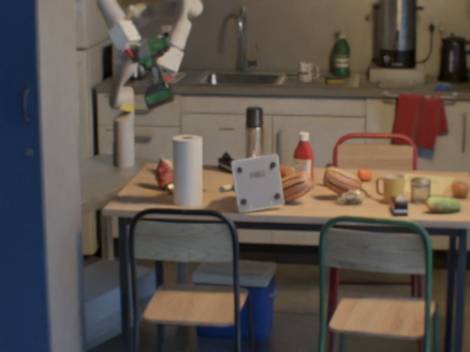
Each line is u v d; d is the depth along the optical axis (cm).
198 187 414.8
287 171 450.4
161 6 457.0
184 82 594.0
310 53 626.6
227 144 585.3
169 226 372.6
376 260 361.7
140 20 466.5
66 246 402.8
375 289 560.1
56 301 391.6
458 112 564.6
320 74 619.1
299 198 424.8
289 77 612.4
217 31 631.6
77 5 576.5
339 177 418.2
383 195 416.7
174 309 395.2
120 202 420.2
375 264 362.0
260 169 406.8
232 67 634.5
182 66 638.5
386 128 571.6
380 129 572.2
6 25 364.1
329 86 576.6
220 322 383.1
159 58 444.9
